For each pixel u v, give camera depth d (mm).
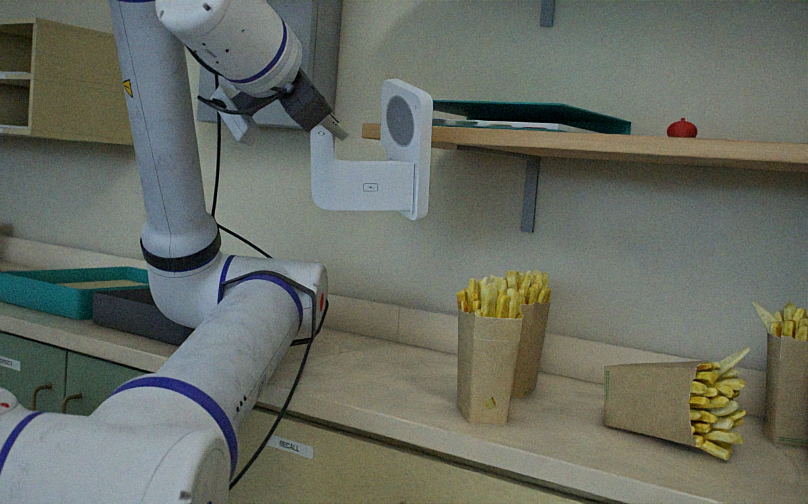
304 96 1147
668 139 1216
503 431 1214
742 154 1164
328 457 1317
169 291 1392
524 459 1132
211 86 1956
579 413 1347
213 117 1955
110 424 854
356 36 1860
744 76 1441
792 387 1252
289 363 1523
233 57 1058
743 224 1446
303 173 1945
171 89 1213
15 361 1735
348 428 1321
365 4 1846
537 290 1395
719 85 1462
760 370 1426
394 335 1800
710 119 1471
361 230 1863
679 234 1503
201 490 830
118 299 1672
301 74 1163
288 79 1129
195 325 1432
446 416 1266
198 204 1340
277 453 1372
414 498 1236
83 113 2064
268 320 1235
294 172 1959
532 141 1327
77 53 2034
